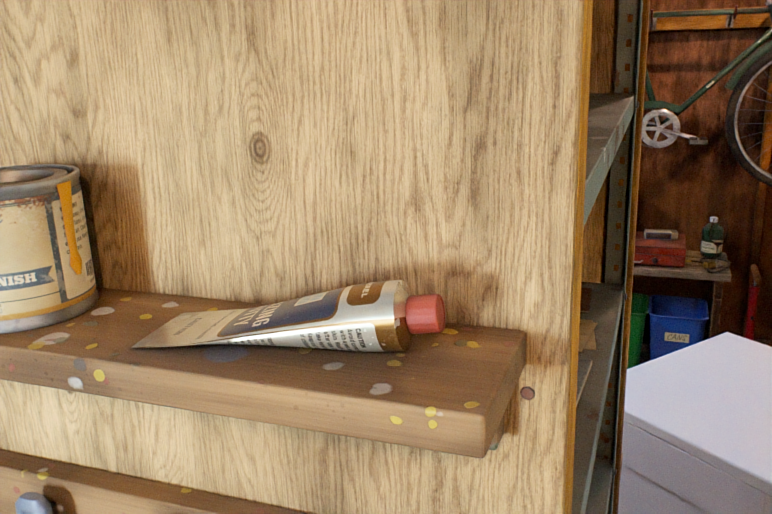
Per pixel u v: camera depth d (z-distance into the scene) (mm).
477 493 393
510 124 332
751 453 1523
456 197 351
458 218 353
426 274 367
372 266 377
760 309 3865
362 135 359
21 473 490
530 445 374
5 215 362
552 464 372
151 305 409
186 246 414
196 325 366
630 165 1239
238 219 397
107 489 467
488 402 288
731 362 1936
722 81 3631
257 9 360
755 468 1471
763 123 3617
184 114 391
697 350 2015
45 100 421
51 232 377
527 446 374
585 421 848
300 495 436
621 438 1389
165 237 418
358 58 349
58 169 411
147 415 461
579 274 379
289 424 310
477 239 353
